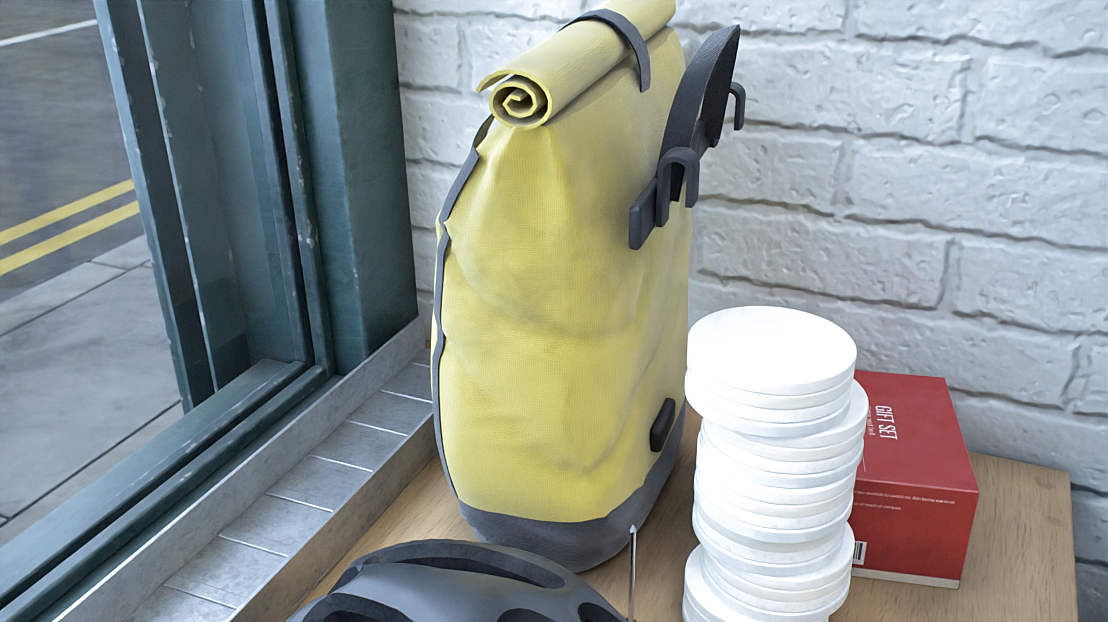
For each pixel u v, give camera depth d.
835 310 0.900
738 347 0.605
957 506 0.709
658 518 0.818
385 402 0.977
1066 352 0.835
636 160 0.636
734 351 0.600
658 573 0.760
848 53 0.802
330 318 1.010
